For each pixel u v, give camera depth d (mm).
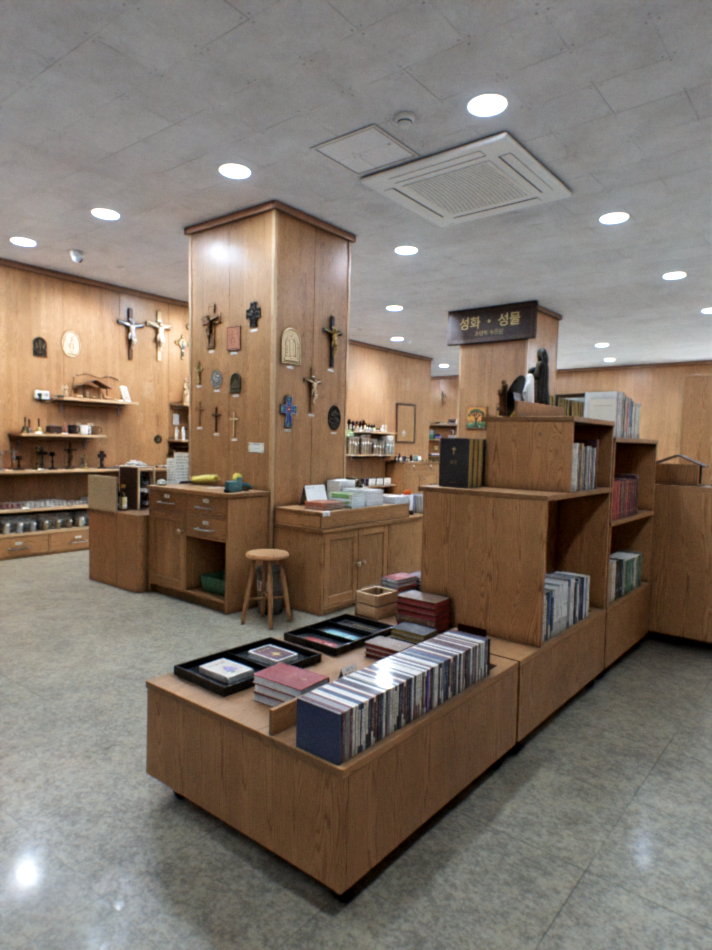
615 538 3754
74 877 1656
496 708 2120
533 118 3066
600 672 3128
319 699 1570
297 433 4477
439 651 1954
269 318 4258
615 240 4814
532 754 2350
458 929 1508
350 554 4315
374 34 2475
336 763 1499
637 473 3664
